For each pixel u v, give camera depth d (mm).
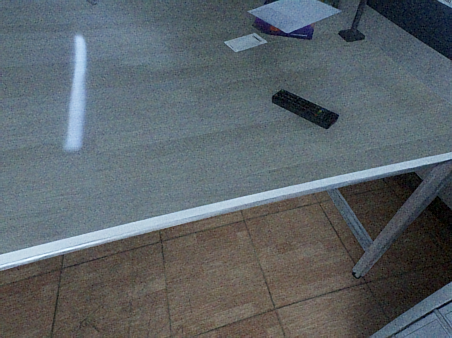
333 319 1166
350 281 1260
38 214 536
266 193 579
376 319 1172
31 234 511
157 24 1045
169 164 617
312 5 1162
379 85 815
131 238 1372
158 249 1337
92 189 572
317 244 1363
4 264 531
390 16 1434
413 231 1422
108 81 812
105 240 560
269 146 656
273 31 1026
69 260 1307
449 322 645
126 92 782
